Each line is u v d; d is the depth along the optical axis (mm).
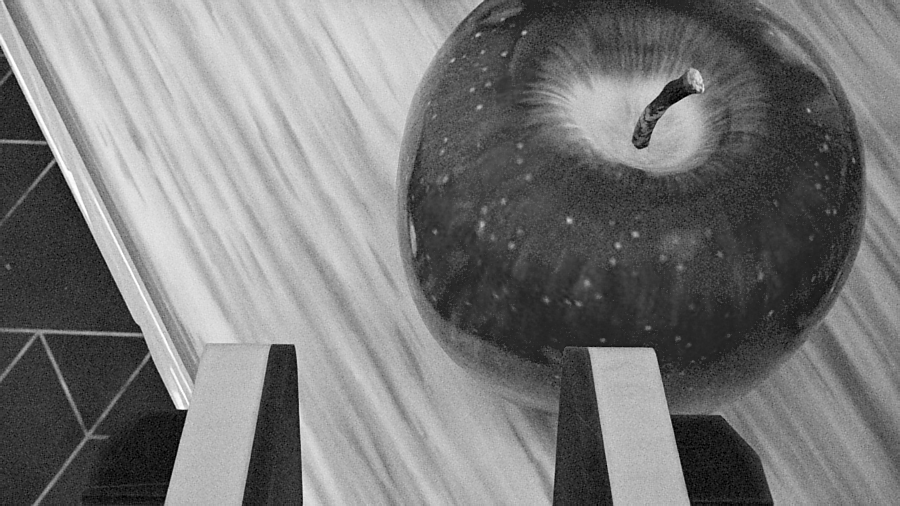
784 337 222
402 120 308
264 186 301
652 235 209
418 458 277
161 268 293
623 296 210
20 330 1270
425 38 317
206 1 320
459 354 237
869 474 277
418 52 316
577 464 104
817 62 230
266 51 315
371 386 282
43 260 1299
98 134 306
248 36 316
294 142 305
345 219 298
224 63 313
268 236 296
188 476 99
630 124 232
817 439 280
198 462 100
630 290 210
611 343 214
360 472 275
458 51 229
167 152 304
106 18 318
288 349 112
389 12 320
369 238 296
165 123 307
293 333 287
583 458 101
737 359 219
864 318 291
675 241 209
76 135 323
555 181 212
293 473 116
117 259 957
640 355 112
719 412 282
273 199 299
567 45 223
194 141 305
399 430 279
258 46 315
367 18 319
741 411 282
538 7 227
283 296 290
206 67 313
